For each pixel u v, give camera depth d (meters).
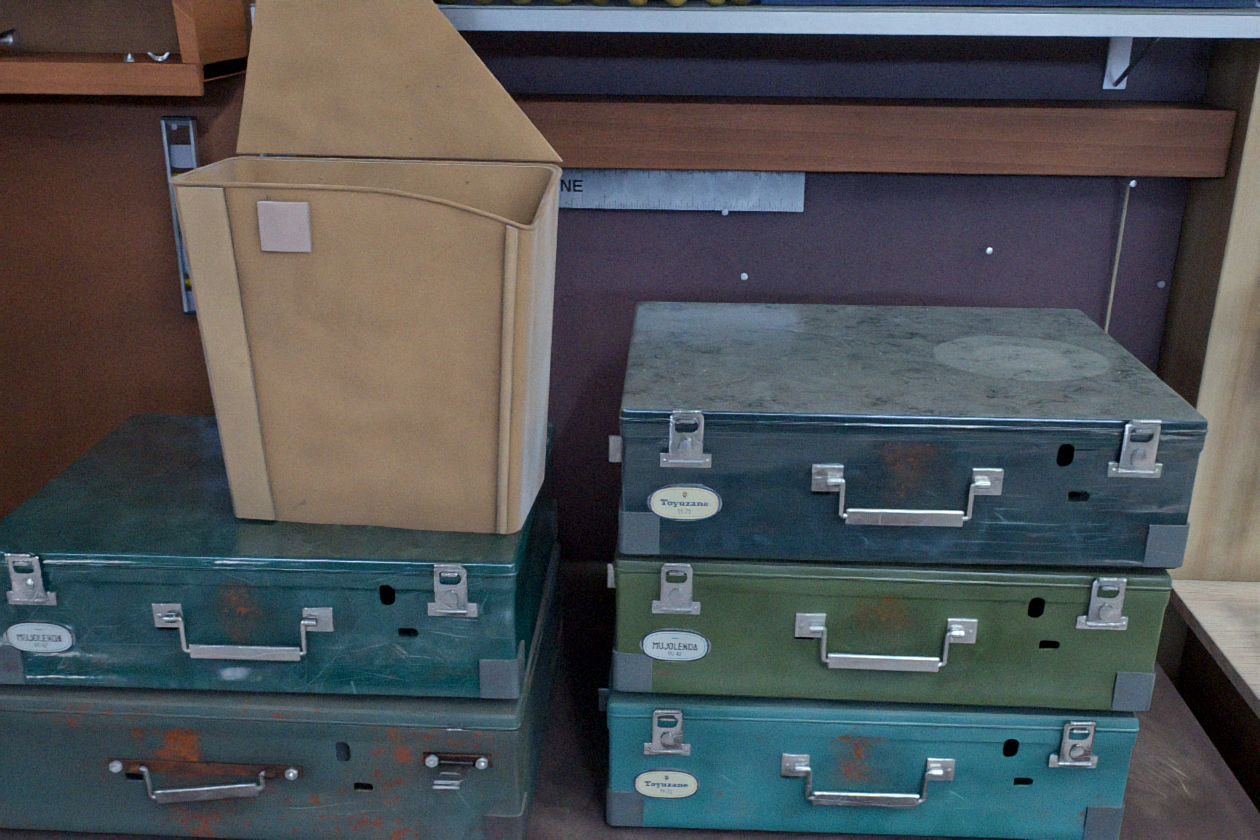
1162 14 1.072
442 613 0.963
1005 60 1.319
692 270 1.420
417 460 0.983
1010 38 1.311
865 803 1.037
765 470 0.940
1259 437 1.335
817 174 1.373
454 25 1.105
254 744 1.011
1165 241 1.380
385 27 1.004
